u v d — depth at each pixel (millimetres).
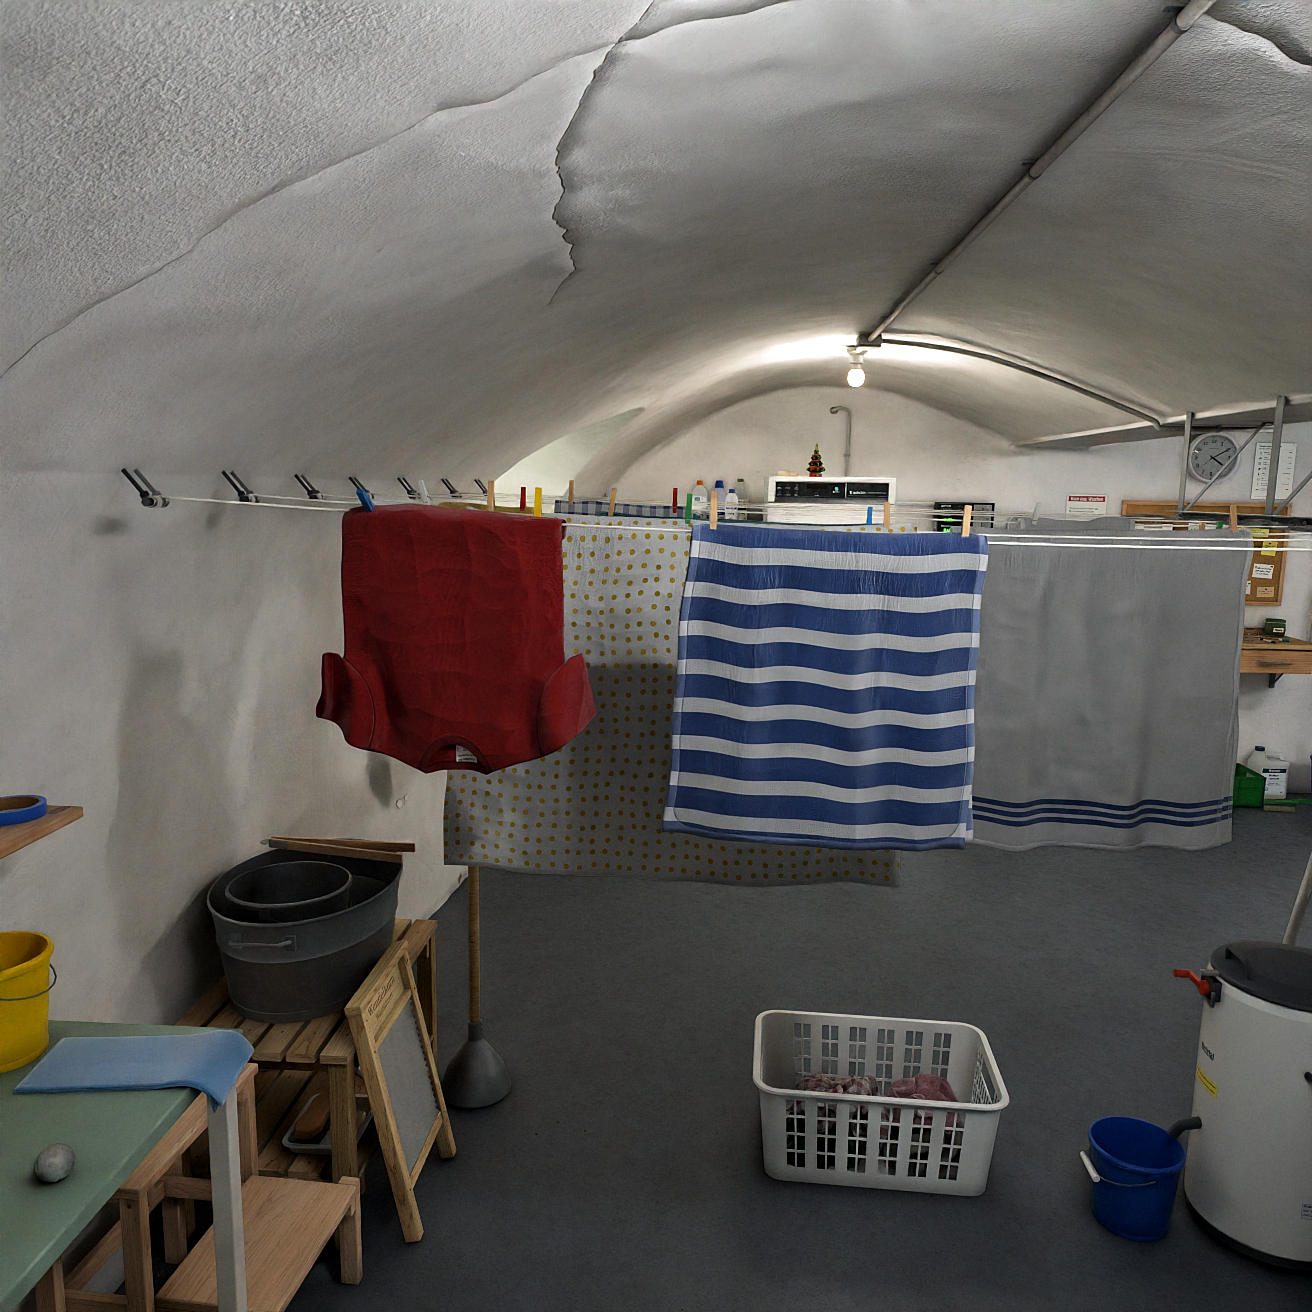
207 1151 2352
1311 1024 2150
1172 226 2061
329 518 2665
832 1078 2964
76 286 1095
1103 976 3624
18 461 1361
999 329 3397
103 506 1639
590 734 1997
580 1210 2405
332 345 1703
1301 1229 2216
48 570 1612
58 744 1843
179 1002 2372
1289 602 5778
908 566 1578
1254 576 5753
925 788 1625
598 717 1991
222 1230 1680
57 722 1825
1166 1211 2331
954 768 1627
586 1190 2473
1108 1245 2324
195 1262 1912
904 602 1590
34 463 1397
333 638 3051
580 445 4724
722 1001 3397
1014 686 2256
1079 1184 2528
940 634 1588
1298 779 5929
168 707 2217
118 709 2018
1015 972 3642
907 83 1442
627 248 1991
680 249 2136
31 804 1636
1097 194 1948
